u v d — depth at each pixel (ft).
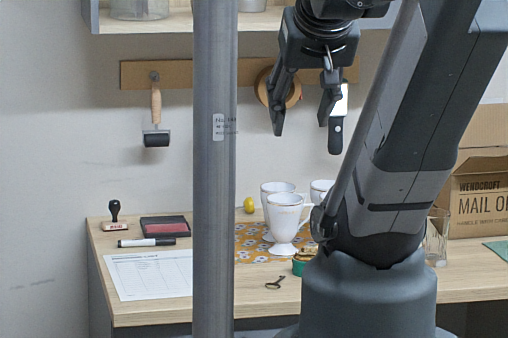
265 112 9.900
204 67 4.547
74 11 9.318
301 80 9.822
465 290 8.435
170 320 7.998
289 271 8.688
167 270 8.651
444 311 10.762
